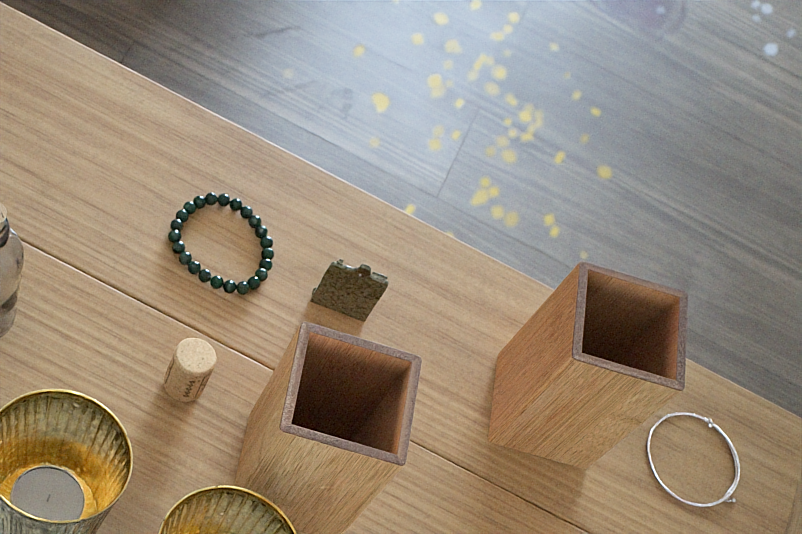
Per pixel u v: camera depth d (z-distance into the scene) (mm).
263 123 1758
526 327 740
